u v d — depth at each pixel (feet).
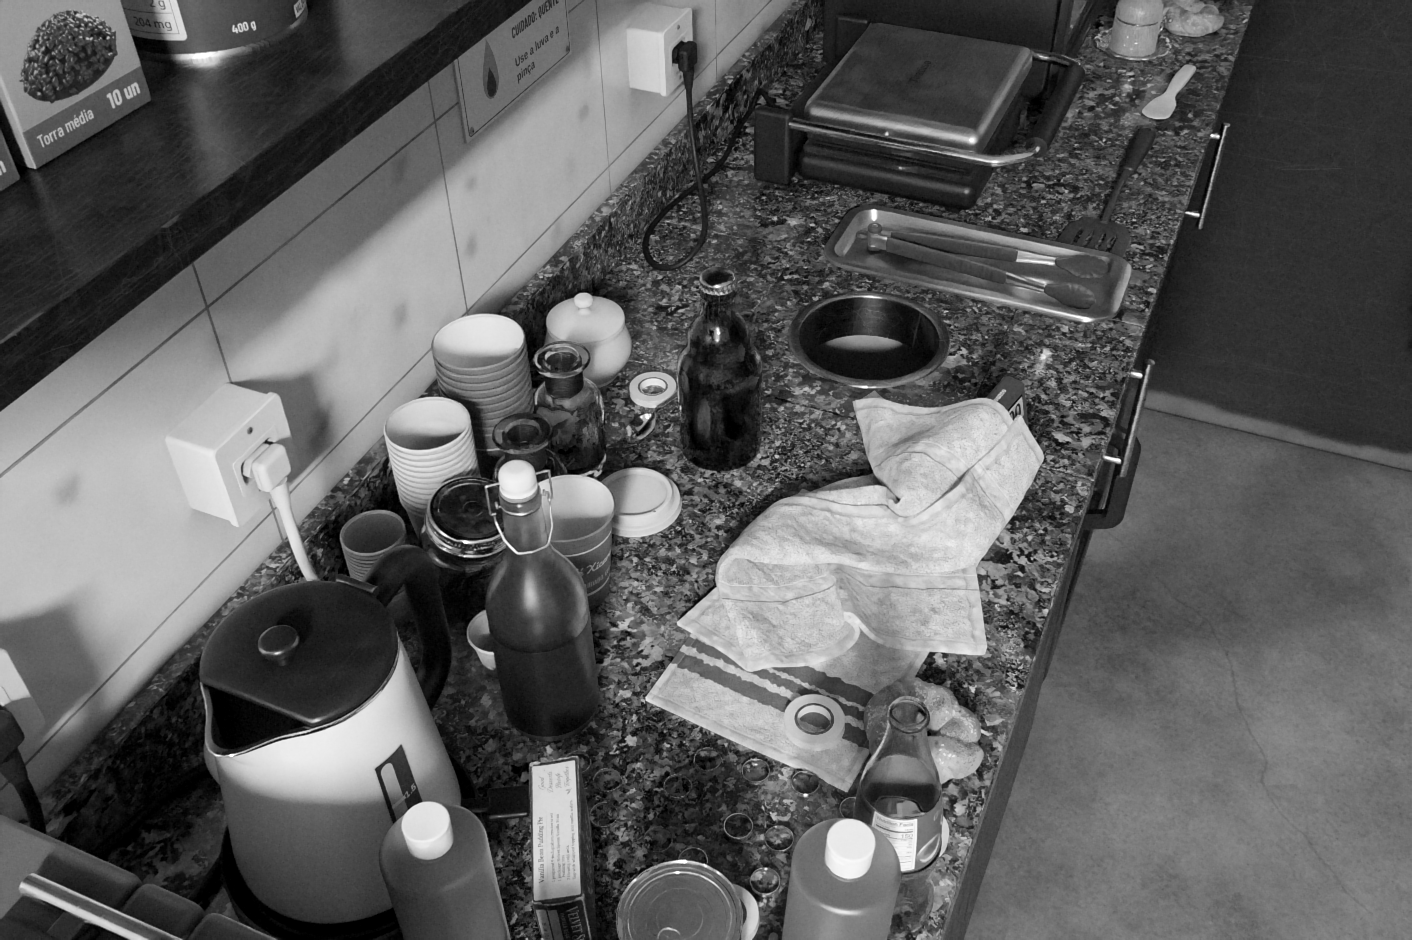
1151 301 4.792
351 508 3.792
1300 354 8.251
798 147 5.344
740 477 4.132
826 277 4.937
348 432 3.809
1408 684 7.202
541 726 3.326
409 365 4.014
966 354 4.576
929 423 4.005
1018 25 5.646
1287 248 7.861
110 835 3.197
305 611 2.753
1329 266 7.826
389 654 2.693
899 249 4.961
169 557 3.245
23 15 1.884
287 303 3.409
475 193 4.107
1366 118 7.227
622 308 4.812
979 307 4.780
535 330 4.552
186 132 2.058
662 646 3.633
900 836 2.723
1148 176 5.438
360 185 3.563
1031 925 6.199
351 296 3.654
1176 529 8.106
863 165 5.232
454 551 3.409
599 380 4.407
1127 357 4.549
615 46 4.714
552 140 4.469
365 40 2.293
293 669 2.640
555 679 3.214
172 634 3.329
